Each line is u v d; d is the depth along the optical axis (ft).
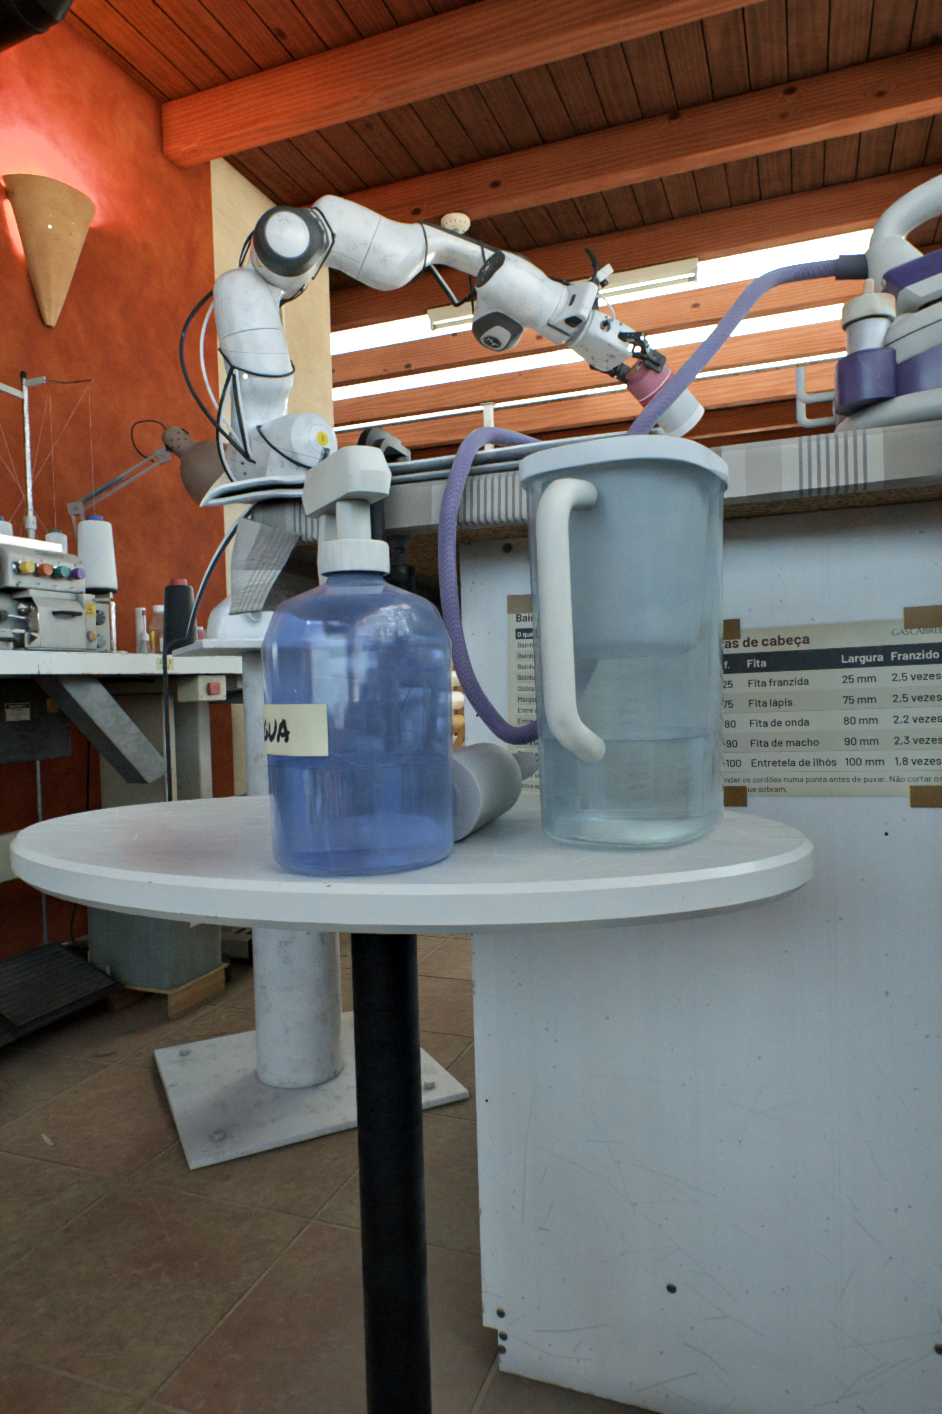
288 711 1.409
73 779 8.211
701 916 1.395
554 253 12.825
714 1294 2.652
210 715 10.112
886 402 2.199
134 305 9.073
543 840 1.681
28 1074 5.296
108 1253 3.582
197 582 9.937
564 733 1.437
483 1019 2.884
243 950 7.260
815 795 2.494
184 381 9.788
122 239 8.929
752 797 2.558
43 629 5.560
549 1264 2.835
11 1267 3.519
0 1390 2.892
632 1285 2.741
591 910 1.333
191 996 6.250
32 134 7.900
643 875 1.359
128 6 8.145
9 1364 3.003
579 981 2.764
